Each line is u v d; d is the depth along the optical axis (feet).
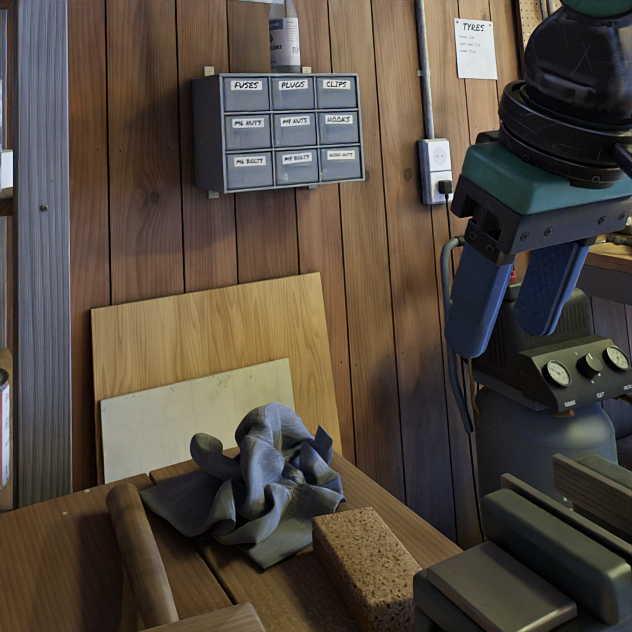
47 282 2.389
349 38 5.853
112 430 4.341
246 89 4.713
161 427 4.477
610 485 1.393
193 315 4.813
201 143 4.904
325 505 1.984
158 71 5.003
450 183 5.880
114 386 4.451
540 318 1.020
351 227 5.602
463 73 6.397
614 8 0.777
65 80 2.512
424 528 1.946
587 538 1.235
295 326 5.141
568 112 0.837
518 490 1.402
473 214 0.932
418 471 5.581
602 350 4.850
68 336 2.397
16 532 1.993
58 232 2.428
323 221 5.486
